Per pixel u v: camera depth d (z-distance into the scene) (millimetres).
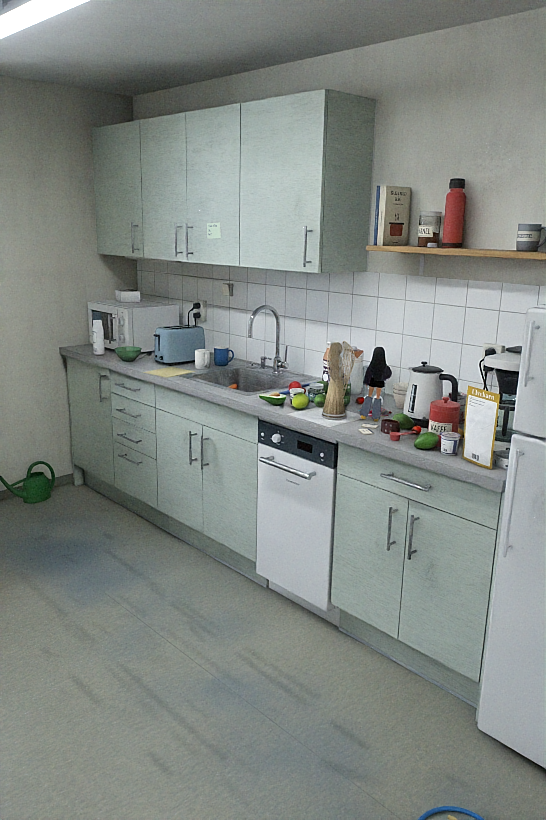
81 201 4121
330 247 2906
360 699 2480
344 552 2715
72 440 4327
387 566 2561
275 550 3015
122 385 3759
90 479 4378
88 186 4132
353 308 3200
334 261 2942
